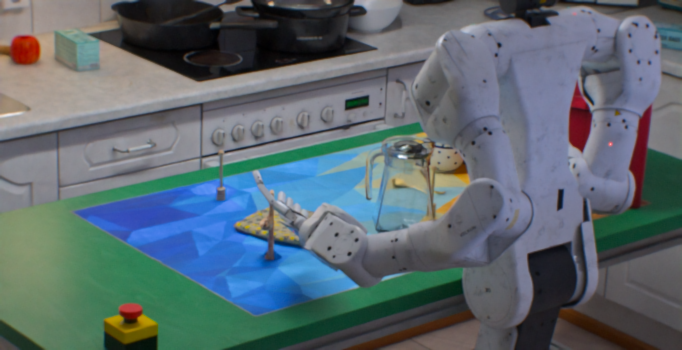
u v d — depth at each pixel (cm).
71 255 348.3
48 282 335.4
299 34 456.6
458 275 346.9
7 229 359.7
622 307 512.7
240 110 440.2
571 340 517.5
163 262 346.5
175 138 430.0
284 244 357.6
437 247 300.5
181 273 341.8
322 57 457.3
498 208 294.0
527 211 301.1
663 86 475.2
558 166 329.9
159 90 425.7
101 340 312.4
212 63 447.6
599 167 335.4
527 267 327.1
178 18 465.9
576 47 326.9
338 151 414.2
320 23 456.3
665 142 478.5
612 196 337.2
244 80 436.6
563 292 335.4
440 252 299.9
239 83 434.4
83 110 408.5
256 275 342.4
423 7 512.7
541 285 330.9
